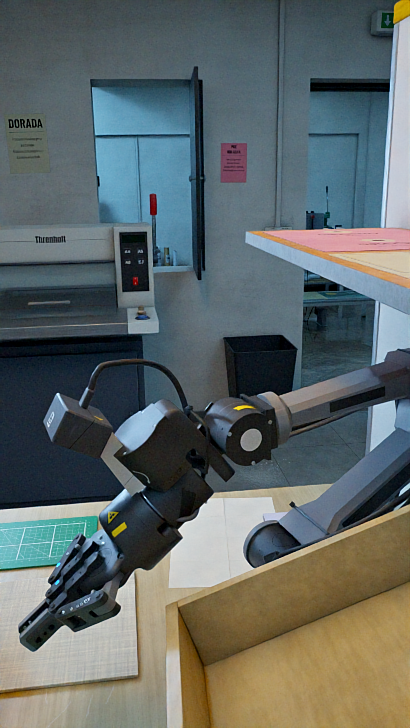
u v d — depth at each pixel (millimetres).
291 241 758
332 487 701
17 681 689
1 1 2994
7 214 3281
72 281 2550
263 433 586
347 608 554
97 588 556
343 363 4950
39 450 2604
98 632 763
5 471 2610
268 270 3563
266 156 3377
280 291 3609
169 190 7650
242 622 551
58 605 556
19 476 2625
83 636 757
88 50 3108
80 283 2557
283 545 662
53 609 555
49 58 3094
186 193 7688
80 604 531
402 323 974
